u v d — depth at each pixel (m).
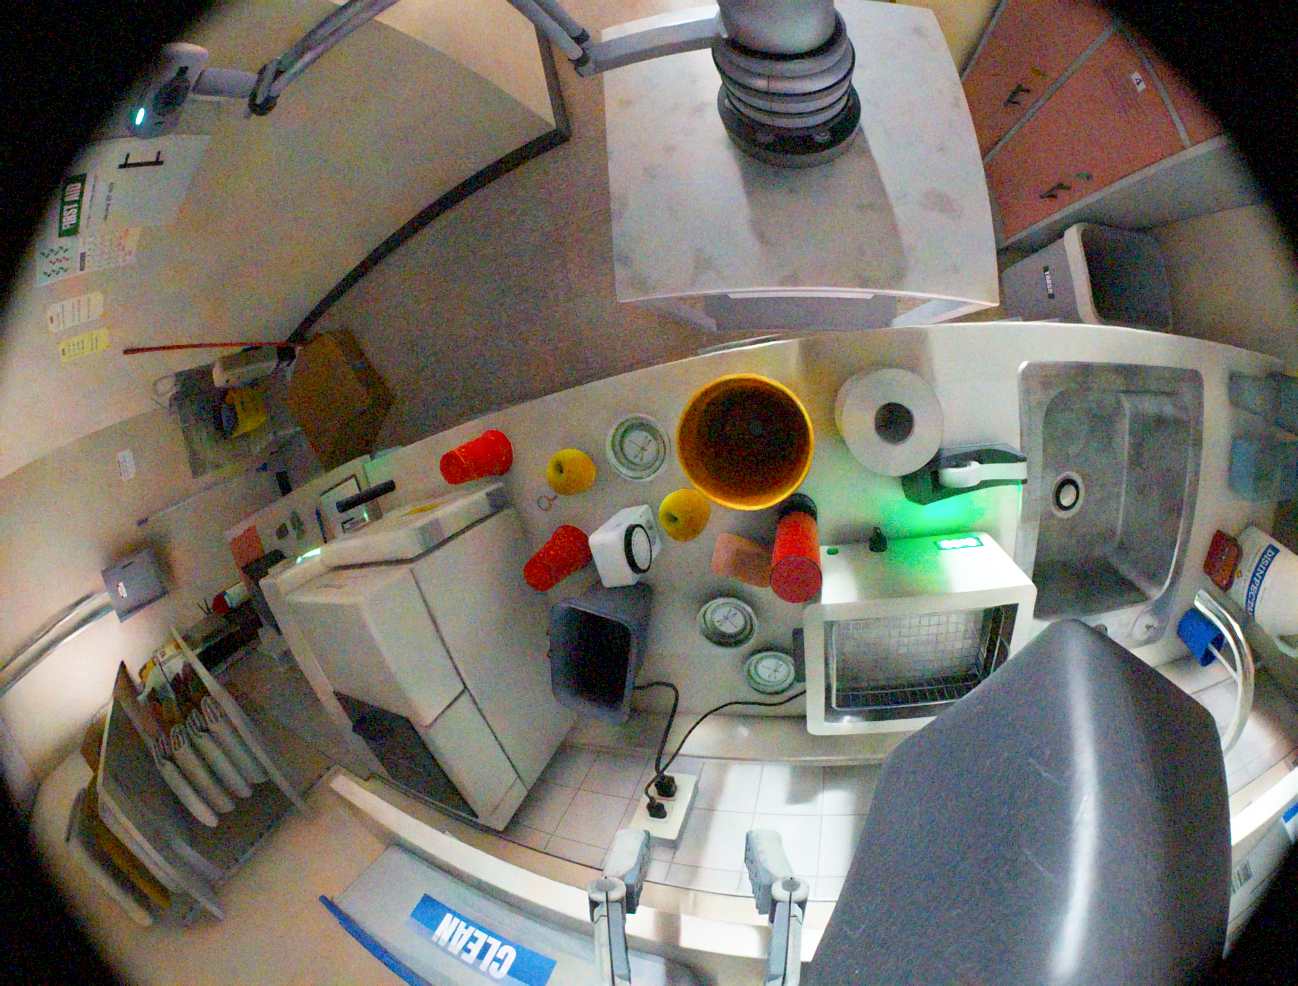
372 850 0.515
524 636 0.657
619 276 0.569
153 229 0.361
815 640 0.429
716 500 0.443
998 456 0.396
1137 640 0.403
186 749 0.365
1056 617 0.466
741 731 0.679
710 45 0.252
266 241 0.874
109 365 0.645
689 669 0.710
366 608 0.396
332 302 1.706
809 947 0.122
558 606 0.560
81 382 0.516
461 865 0.190
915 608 0.380
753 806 0.539
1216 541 0.276
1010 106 0.407
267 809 0.570
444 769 0.488
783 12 0.160
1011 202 0.652
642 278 0.561
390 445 1.944
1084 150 0.284
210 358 1.379
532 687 0.658
